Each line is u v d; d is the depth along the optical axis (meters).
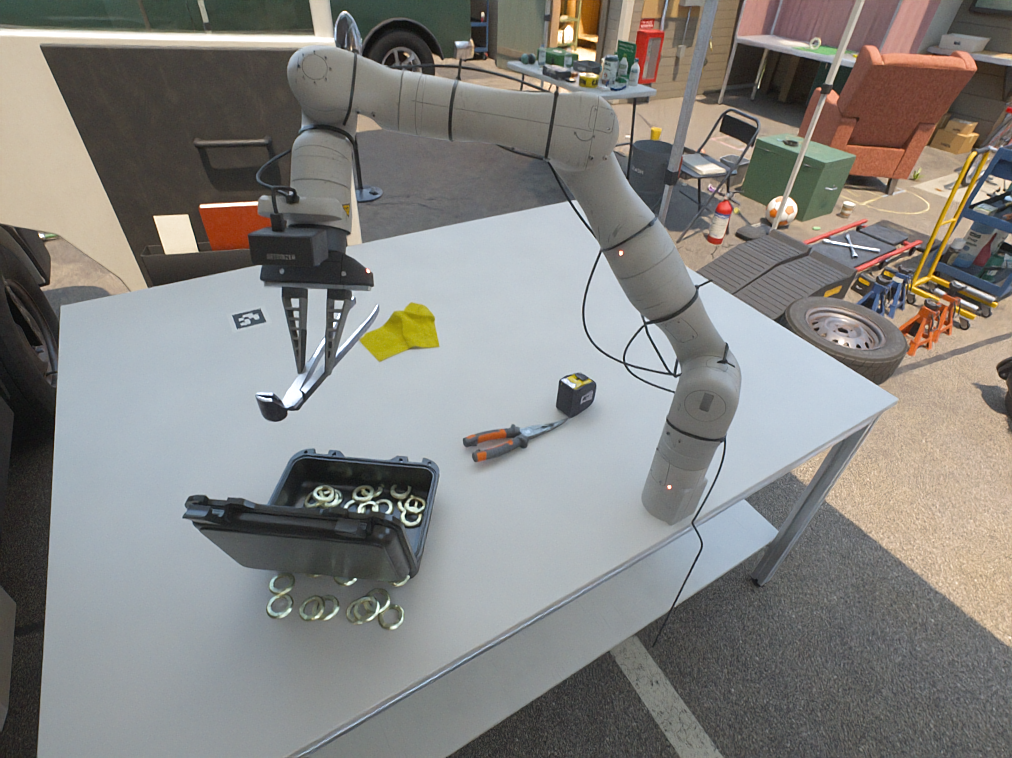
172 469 1.019
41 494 1.966
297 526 0.649
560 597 0.861
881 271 3.627
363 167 4.641
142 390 1.179
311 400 1.180
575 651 1.400
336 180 0.632
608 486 1.037
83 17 4.271
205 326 1.368
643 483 1.046
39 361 2.043
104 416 1.115
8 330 1.784
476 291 1.555
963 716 1.538
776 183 4.274
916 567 1.899
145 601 0.824
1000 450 2.368
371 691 0.743
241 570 0.870
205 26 3.821
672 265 0.731
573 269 1.681
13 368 1.788
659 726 1.482
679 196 4.476
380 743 1.223
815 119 3.322
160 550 0.890
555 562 0.908
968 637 1.715
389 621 0.819
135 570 0.862
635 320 1.479
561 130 0.642
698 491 0.943
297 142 0.625
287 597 0.835
